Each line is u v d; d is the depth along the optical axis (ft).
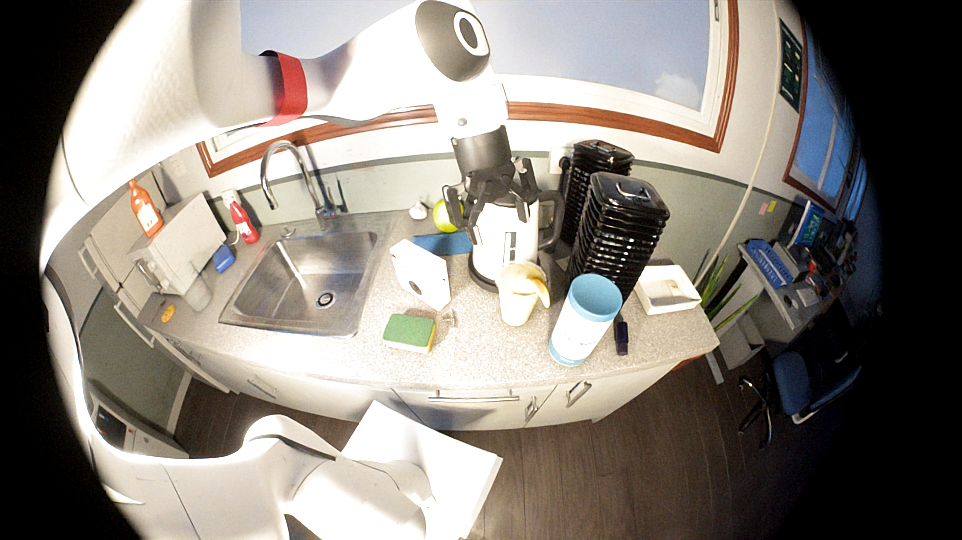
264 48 1.539
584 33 1.558
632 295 1.788
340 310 2.549
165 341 2.307
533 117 2.103
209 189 2.488
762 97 1.233
